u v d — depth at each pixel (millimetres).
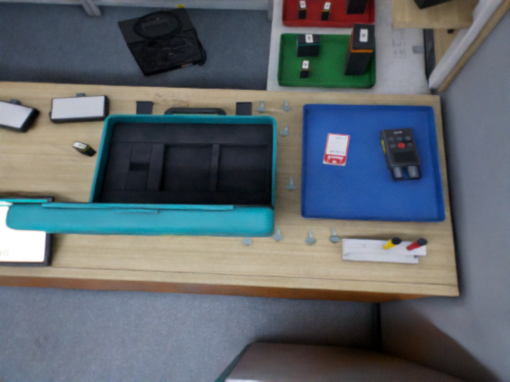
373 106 1138
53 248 1038
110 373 1761
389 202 1056
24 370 1776
